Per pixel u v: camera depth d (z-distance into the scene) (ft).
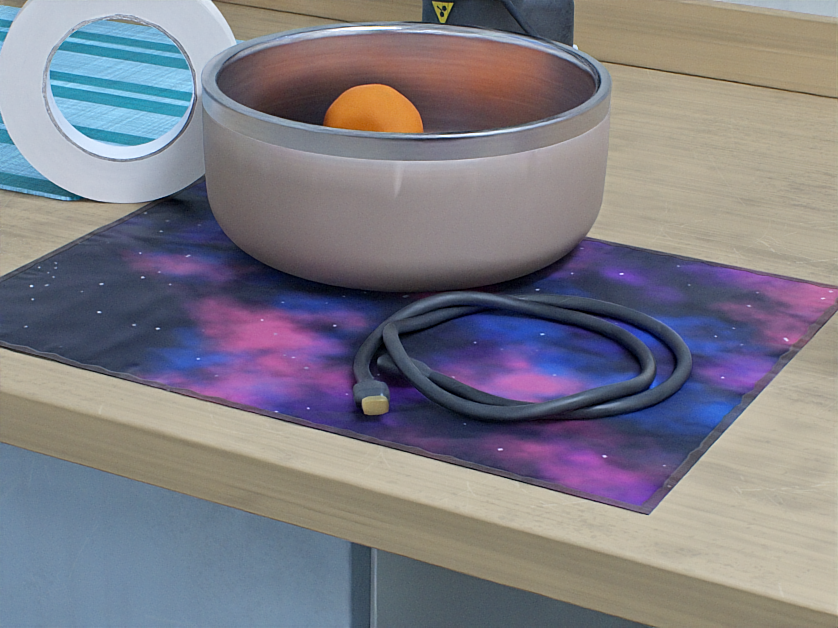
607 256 3.408
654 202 3.667
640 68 4.467
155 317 3.137
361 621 2.864
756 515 2.588
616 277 3.322
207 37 3.503
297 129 3.085
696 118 4.136
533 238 3.185
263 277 3.296
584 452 2.738
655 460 2.719
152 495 2.932
